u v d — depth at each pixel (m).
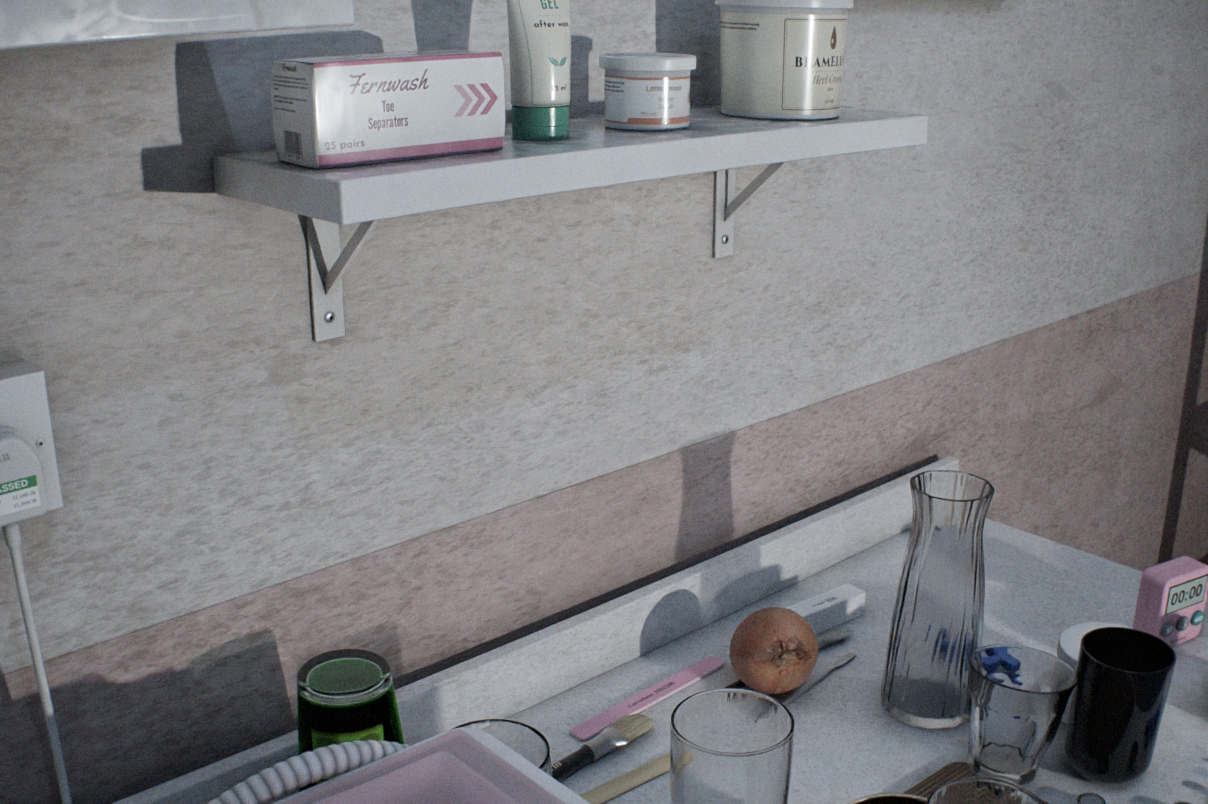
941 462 1.471
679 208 1.114
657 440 1.168
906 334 1.405
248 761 0.900
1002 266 1.514
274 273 0.861
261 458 0.889
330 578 0.954
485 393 1.016
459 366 0.991
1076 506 1.824
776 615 1.089
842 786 0.981
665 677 1.137
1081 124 1.571
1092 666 0.945
